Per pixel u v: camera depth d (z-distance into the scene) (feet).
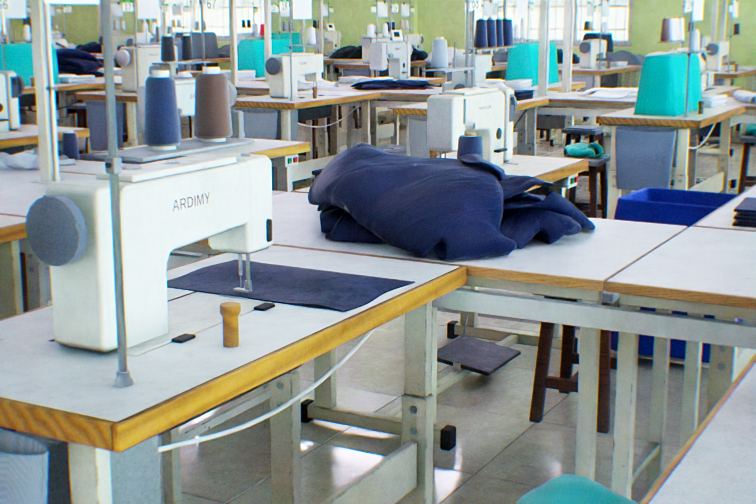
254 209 7.070
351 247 8.802
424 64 42.708
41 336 6.377
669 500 4.232
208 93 5.857
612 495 6.221
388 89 26.801
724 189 22.593
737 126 42.171
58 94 29.125
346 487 7.531
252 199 7.040
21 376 5.675
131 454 5.709
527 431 11.874
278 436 8.965
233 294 7.300
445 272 7.953
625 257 8.443
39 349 6.130
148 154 5.414
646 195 14.611
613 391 13.132
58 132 17.304
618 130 19.879
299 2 23.425
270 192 7.206
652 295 7.576
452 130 12.340
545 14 24.283
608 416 11.847
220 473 10.790
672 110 19.920
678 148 19.581
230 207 6.864
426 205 8.471
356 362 14.220
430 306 8.201
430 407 8.331
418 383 8.287
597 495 6.212
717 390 9.948
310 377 13.636
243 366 5.836
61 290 6.028
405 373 8.324
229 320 6.132
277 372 6.084
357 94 25.385
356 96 25.122
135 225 6.122
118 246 5.399
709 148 34.960
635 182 19.882
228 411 10.726
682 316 7.566
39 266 13.607
